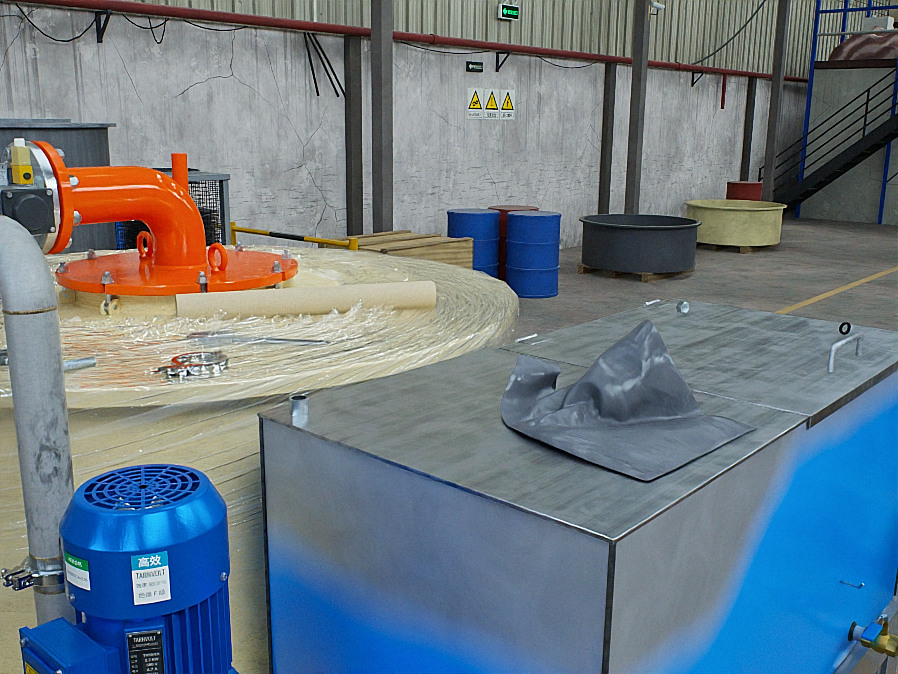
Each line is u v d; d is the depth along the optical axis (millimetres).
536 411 1214
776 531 1231
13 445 1367
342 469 1137
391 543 1098
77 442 1363
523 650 981
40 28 7239
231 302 1727
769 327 1782
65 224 1689
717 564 1089
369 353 1515
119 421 1361
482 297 2007
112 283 1774
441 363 1495
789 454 1219
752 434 1168
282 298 1761
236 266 1993
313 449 1170
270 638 1315
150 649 958
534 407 1221
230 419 1404
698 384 1388
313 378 1398
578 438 1097
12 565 1417
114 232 4196
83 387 1308
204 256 1992
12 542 1407
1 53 7048
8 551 1412
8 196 1453
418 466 1049
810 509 1329
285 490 1228
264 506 1265
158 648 960
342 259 2533
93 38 7577
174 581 952
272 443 1230
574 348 1601
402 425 1189
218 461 1413
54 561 1174
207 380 1349
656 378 1199
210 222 4560
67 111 7514
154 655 960
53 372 1129
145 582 937
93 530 936
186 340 1591
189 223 1939
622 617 919
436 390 1345
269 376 1374
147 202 1859
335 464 1145
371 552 1127
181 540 949
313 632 1241
